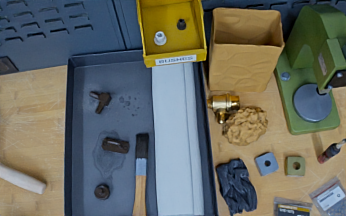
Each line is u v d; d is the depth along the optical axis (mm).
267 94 860
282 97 837
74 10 719
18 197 789
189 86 819
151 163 807
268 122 835
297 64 831
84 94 874
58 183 799
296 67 844
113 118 849
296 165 795
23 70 900
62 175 806
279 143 815
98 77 889
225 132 804
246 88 848
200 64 866
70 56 874
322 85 666
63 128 847
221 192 762
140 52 865
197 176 745
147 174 798
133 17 768
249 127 764
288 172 770
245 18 736
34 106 871
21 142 838
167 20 713
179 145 761
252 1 762
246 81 817
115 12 747
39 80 897
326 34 630
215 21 756
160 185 746
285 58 865
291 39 818
